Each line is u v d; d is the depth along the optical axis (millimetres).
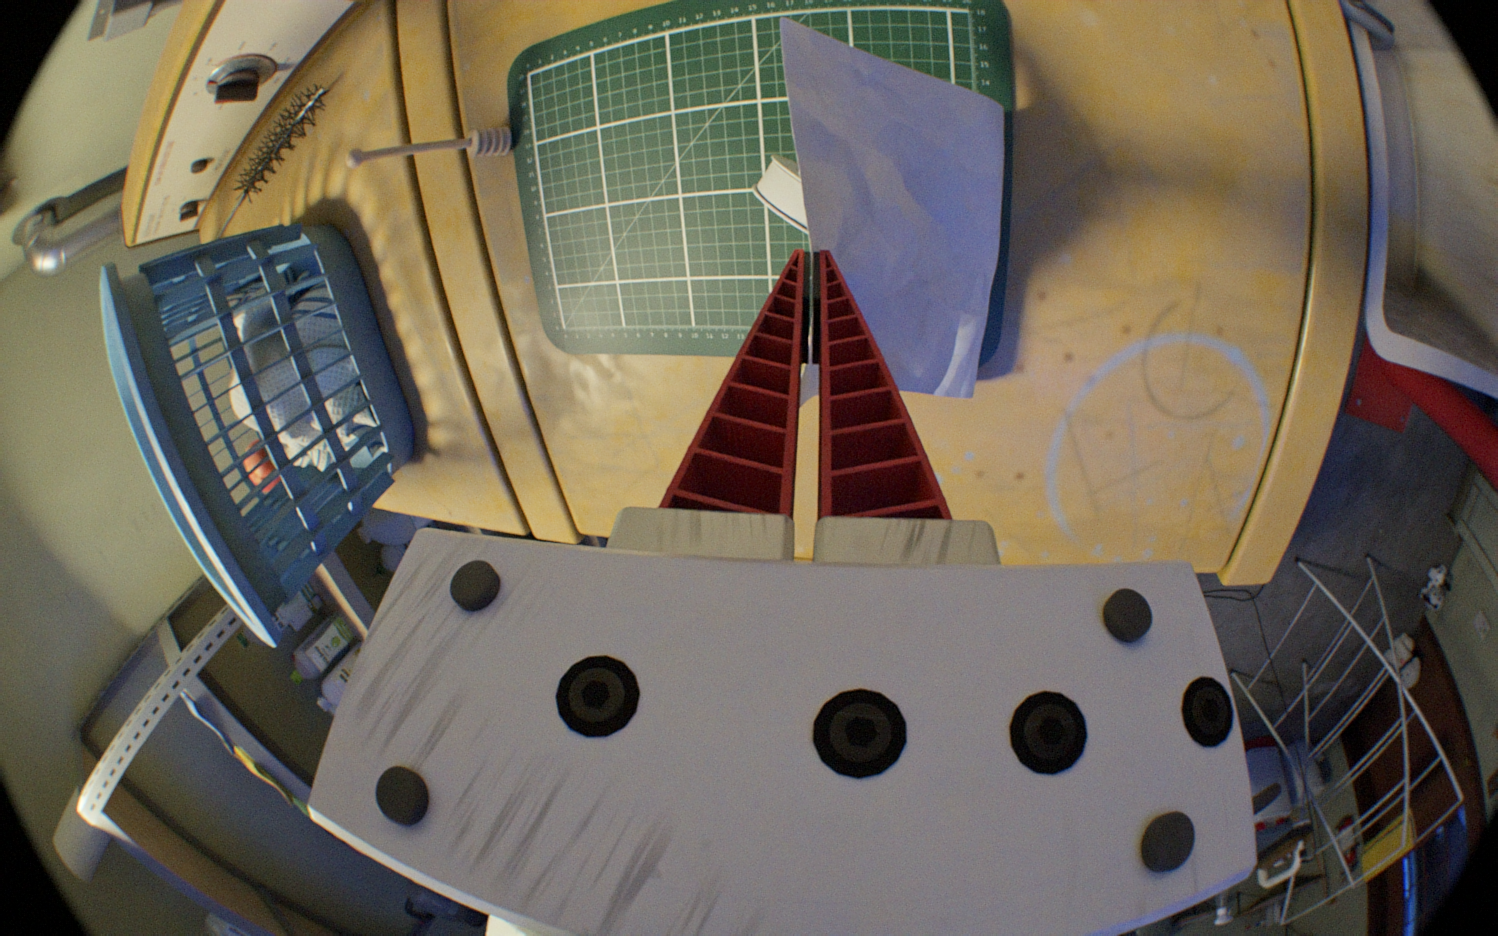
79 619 290
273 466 605
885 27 184
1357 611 971
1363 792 787
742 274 279
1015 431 279
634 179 264
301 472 583
